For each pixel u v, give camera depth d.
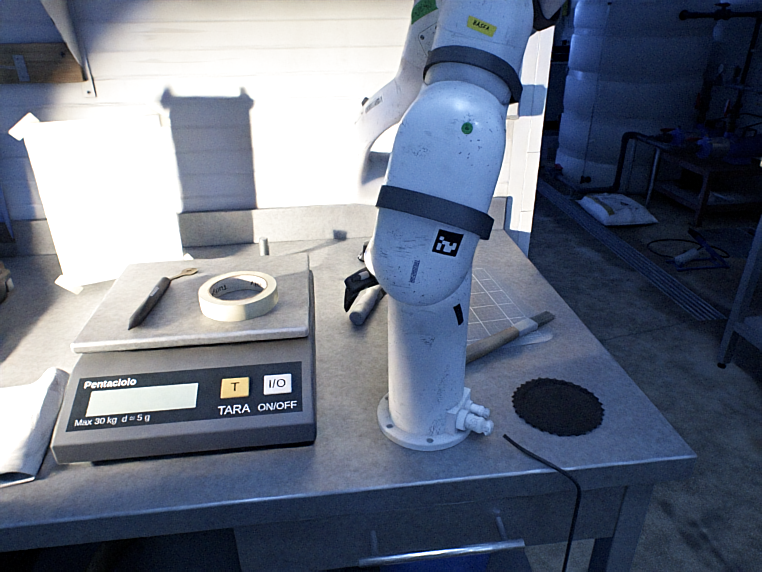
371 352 0.854
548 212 3.954
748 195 3.729
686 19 3.729
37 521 0.580
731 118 3.506
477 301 0.992
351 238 1.274
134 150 0.982
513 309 0.964
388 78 1.142
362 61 1.122
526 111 1.206
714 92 4.239
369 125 0.687
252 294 0.785
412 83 0.655
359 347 0.867
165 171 1.022
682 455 0.653
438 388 0.641
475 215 0.463
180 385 0.673
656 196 4.251
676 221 3.762
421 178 0.456
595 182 4.341
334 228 1.260
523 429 0.696
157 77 1.091
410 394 0.649
